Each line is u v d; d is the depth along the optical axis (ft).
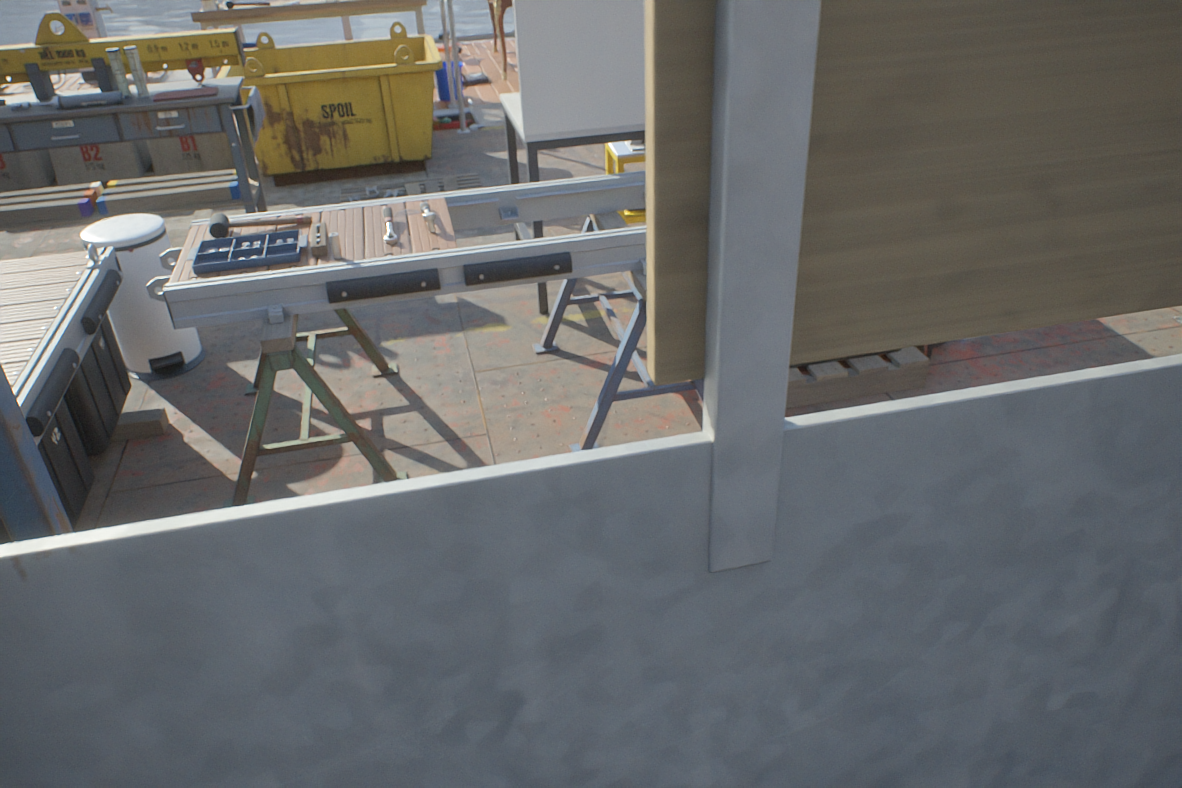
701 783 1.570
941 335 1.248
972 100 1.079
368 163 19.028
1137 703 1.750
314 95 18.125
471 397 11.647
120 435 11.061
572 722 1.415
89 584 1.094
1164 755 1.874
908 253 1.168
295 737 1.299
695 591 1.329
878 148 1.083
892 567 1.397
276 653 1.213
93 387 10.340
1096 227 1.213
